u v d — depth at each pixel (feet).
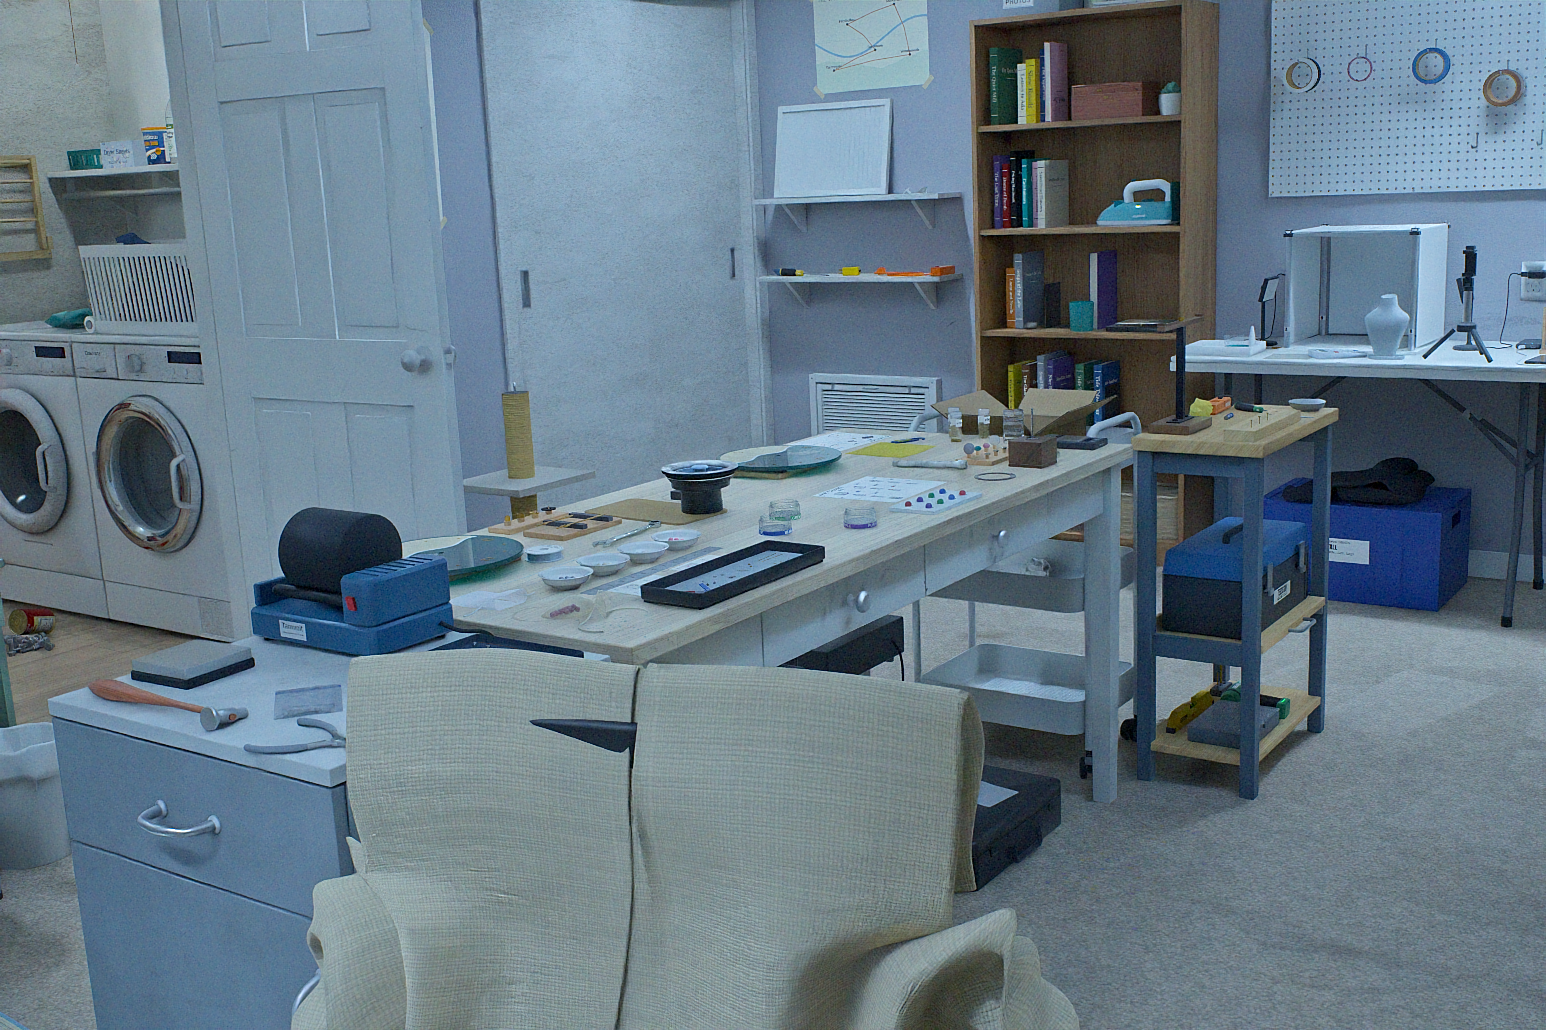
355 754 4.811
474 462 17.023
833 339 20.642
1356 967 8.879
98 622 17.440
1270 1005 8.524
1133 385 18.390
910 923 4.382
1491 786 11.292
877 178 19.591
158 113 19.063
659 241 19.491
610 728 4.566
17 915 10.294
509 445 16.248
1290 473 17.670
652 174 19.280
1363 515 15.778
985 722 13.053
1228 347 15.888
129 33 19.070
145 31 18.899
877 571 8.485
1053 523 10.227
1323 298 16.963
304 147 13.219
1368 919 9.426
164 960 6.231
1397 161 16.343
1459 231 16.219
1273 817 10.933
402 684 4.789
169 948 6.194
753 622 7.592
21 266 18.760
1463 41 15.785
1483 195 16.030
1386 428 17.001
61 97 18.990
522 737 4.652
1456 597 16.040
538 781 4.642
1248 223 17.387
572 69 17.817
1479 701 13.022
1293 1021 8.357
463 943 4.757
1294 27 16.646
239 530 14.813
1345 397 17.176
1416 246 15.231
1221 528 12.035
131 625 17.254
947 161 19.245
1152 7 16.552
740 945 4.431
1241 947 9.161
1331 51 16.489
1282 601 11.697
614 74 18.391
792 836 4.348
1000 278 18.690
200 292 14.487
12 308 18.713
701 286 20.240
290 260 13.581
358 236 13.102
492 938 4.807
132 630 17.050
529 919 4.791
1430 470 16.835
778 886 4.366
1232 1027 8.326
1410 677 13.687
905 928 4.388
